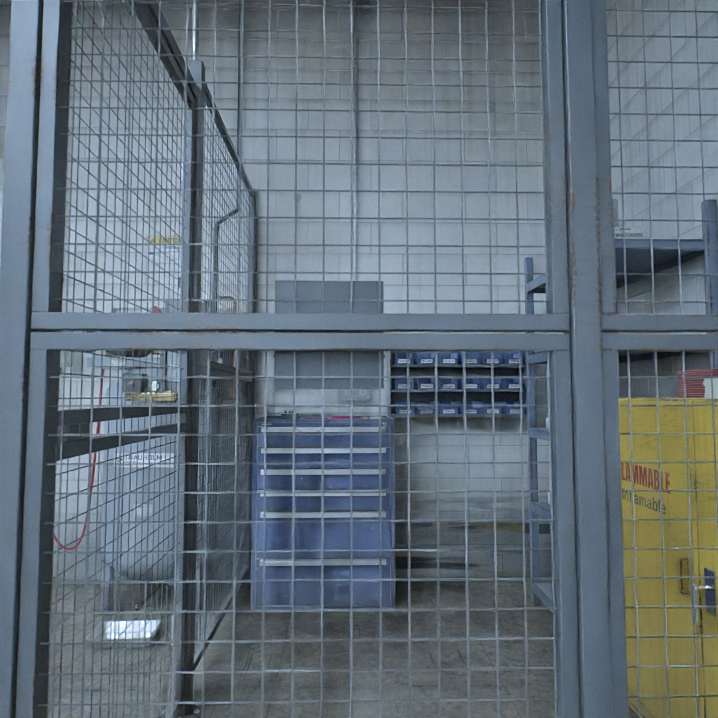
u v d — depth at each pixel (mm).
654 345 1027
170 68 1893
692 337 1030
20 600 970
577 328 1016
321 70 3735
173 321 1009
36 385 996
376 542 3040
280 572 3017
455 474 3575
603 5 1070
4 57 3690
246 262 3371
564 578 995
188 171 2102
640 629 1910
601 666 976
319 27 3755
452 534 3549
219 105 3702
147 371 3019
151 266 3619
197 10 2610
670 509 1735
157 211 3644
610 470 1010
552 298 1032
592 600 984
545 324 1025
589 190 1034
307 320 1015
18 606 971
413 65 3753
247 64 3726
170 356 2404
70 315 1006
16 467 976
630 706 2011
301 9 3761
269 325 1013
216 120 2582
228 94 3709
